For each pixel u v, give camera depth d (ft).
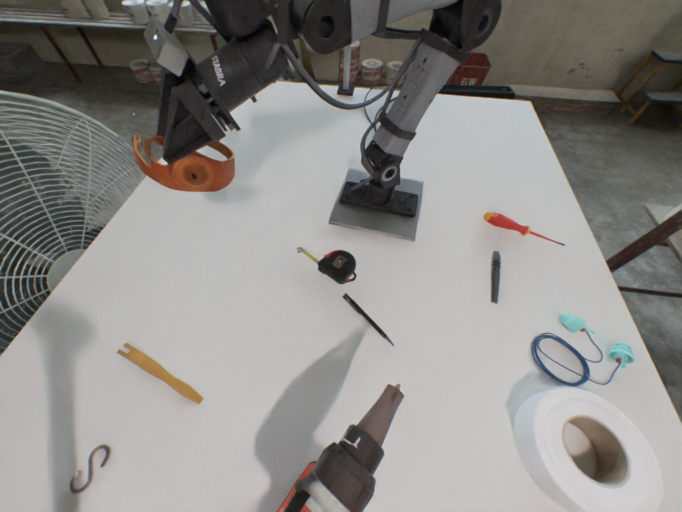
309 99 3.347
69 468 1.355
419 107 1.666
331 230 2.200
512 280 1.947
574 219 2.268
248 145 2.828
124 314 1.802
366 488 0.794
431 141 2.869
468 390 1.552
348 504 0.768
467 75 8.179
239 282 1.936
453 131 2.971
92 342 1.700
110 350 1.673
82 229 2.356
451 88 6.779
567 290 1.903
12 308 1.876
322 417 1.477
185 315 1.799
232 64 1.116
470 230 2.201
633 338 1.717
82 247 2.384
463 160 2.695
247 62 1.125
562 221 2.256
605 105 8.410
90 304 1.841
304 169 2.617
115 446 1.405
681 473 1.346
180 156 1.241
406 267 2.006
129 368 1.615
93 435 1.431
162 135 1.306
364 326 1.759
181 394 1.528
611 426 1.303
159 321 1.776
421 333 1.734
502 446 1.406
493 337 1.720
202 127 1.156
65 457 1.379
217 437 1.427
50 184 2.080
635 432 1.291
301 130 2.979
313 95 3.401
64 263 2.107
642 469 1.213
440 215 2.291
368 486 0.801
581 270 1.994
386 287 1.915
